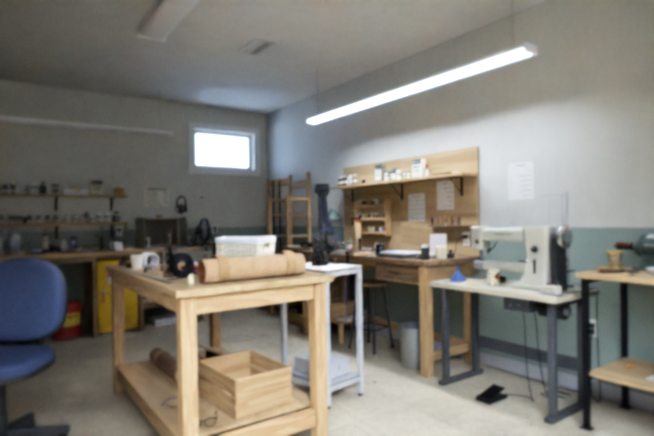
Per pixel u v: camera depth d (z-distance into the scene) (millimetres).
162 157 5944
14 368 2266
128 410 3017
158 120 5918
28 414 2721
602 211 3075
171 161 6009
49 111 5233
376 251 4044
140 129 5239
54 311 2638
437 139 4205
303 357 3257
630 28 2923
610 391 3038
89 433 2696
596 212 3106
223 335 4954
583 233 3176
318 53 4356
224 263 2274
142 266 3146
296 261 2503
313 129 5824
